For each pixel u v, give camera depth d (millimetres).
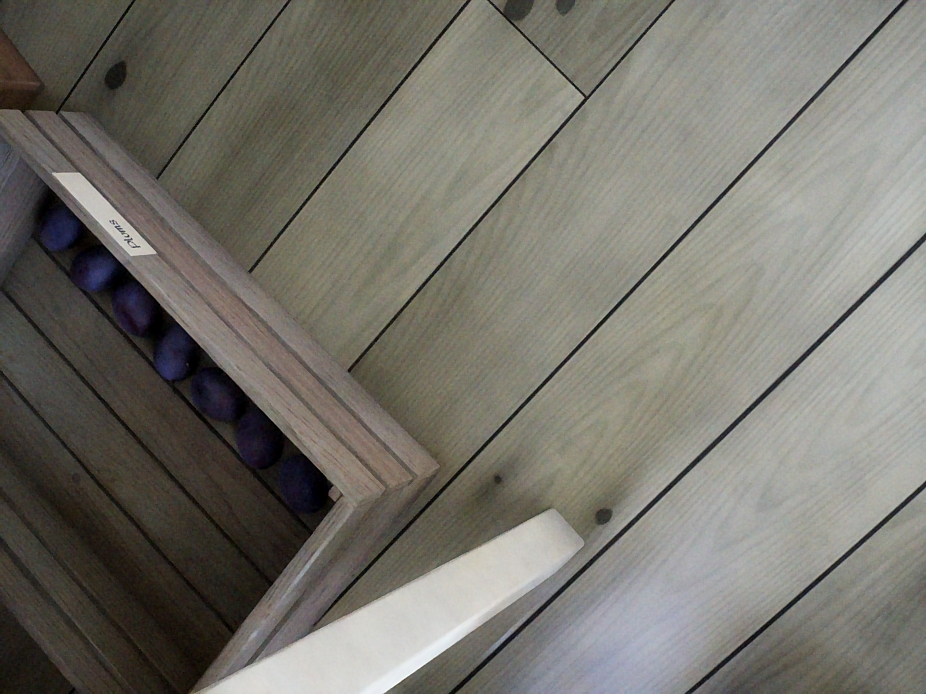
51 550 1136
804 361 903
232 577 1104
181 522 1119
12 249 1148
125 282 1088
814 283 895
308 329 1059
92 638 1082
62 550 1140
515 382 991
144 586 1143
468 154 988
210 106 1075
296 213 1052
